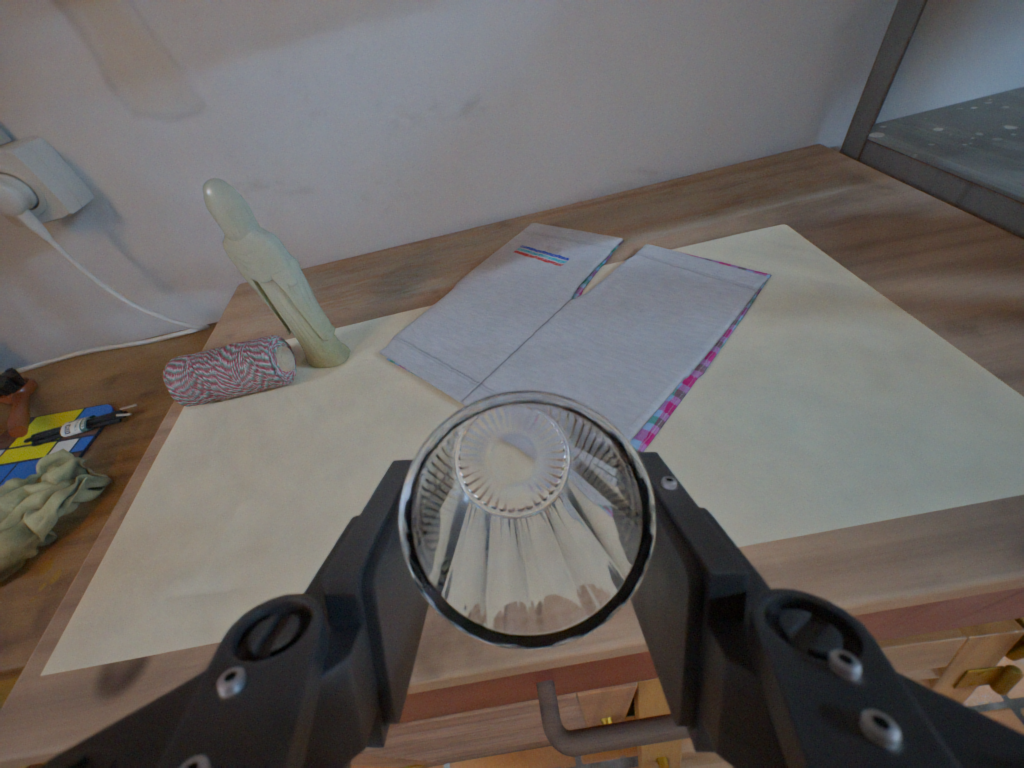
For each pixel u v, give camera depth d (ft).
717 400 1.004
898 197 1.414
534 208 1.904
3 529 1.272
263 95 1.500
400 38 1.432
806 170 1.643
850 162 1.621
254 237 1.048
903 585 0.699
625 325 1.216
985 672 1.461
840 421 0.910
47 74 1.398
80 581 1.007
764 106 1.716
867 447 0.861
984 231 1.227
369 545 0.215
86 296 1.958
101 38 1.350
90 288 1.933
